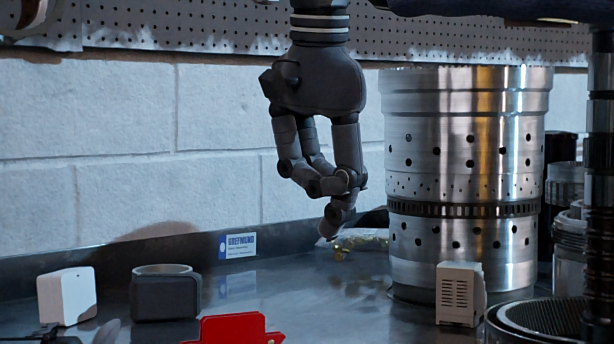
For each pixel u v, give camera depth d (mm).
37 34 1465
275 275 1687
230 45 1727
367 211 2044
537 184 1435
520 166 1398
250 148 1814
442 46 2157
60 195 1541
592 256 902
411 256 1439
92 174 1580
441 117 1381
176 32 1642
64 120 1537
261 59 1820
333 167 972
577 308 1019
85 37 1521
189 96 1706
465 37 2214
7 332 1295
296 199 1908
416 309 1411
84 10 1518
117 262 1608
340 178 924
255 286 1588
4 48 1462
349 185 924
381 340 1229
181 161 1703
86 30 1522
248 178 1814
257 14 1767
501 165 1383
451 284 1377
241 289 1564
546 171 1815
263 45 1782
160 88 1663
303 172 948
